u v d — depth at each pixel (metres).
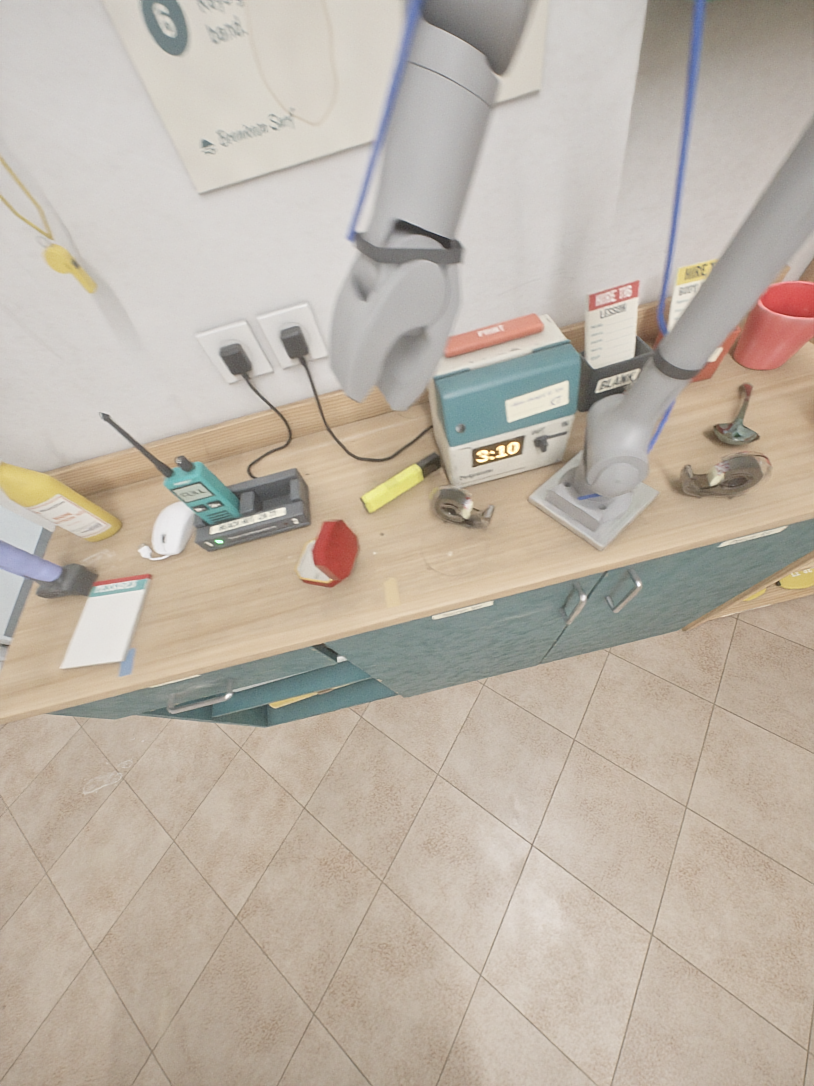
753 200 0.551
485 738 1.207
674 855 0.997
